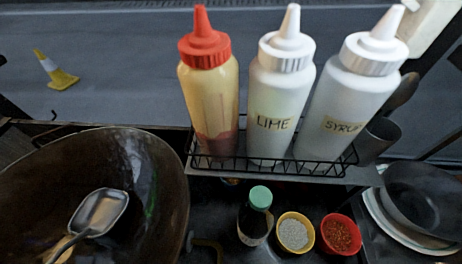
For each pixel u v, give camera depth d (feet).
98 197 1.358
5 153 1.510
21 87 7.906
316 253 1.352
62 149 1.363
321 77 0.766
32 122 1.502
